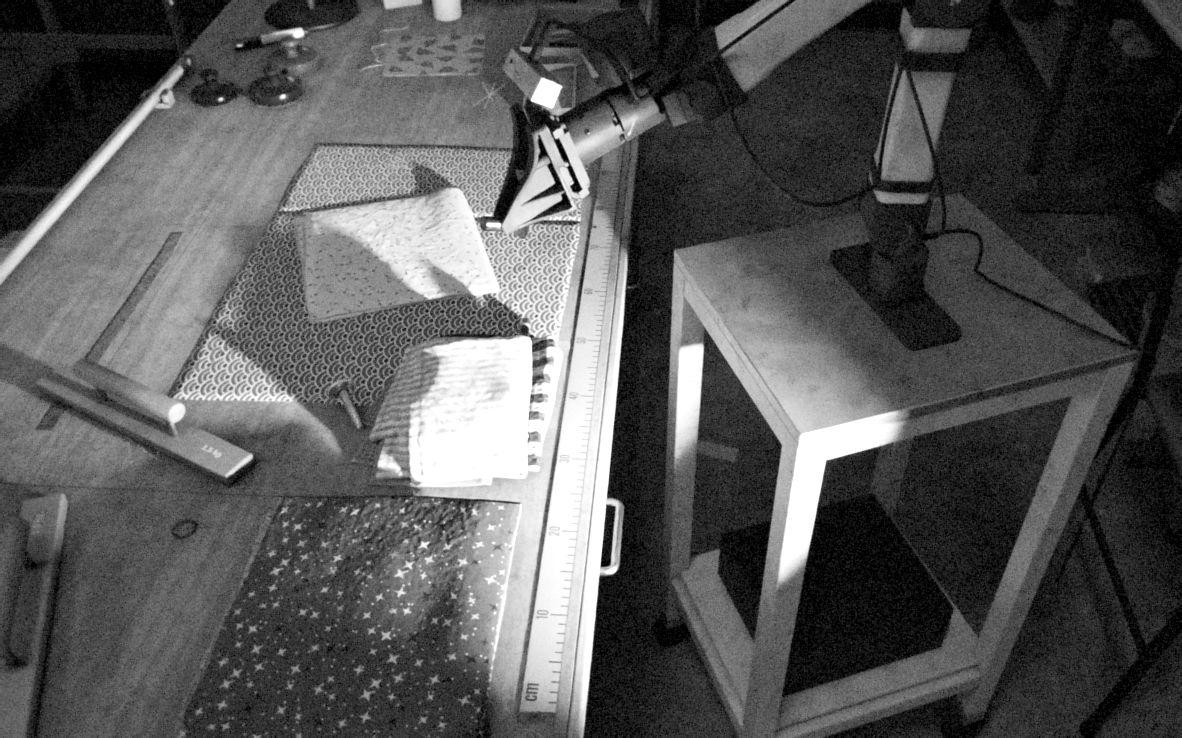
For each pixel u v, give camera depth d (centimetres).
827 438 107.7
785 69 364.8
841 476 216.6
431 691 84.3
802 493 112.5
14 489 107.3
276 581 93.5
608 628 188.8
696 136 328.8
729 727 173.6
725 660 158.0
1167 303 159.7
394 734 82.0
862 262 127.5
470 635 87.8
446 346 116.0
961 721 165.9
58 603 96.2
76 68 373.4
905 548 161.0
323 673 85.7
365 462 109.2
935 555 200.5
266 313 129.3
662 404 234.2
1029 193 290.7
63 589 97.5
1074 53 283.0
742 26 100.5
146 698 88.6
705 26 394.2
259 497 106.0
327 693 84.5
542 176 106.1
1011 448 222.1
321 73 181.7
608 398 116.6
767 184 306.0
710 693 178.5
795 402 109.9
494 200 148.8
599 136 105.1
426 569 93.2
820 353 116.0
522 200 107.0
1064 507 132.3
